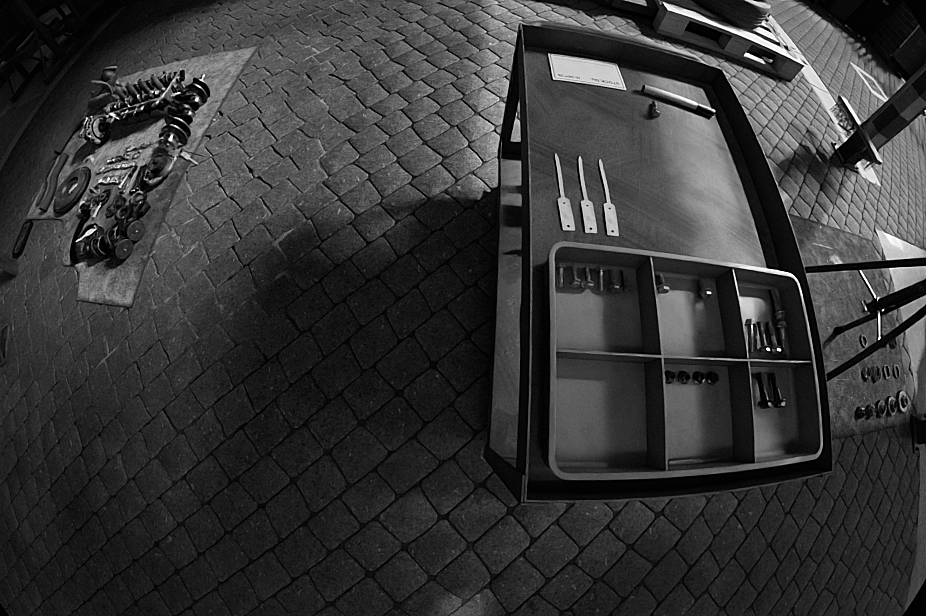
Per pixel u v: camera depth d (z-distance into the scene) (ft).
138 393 2.610
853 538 2.121
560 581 2.225
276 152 3.489
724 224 1.521
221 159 3.458
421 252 3.082
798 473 1.069
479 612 2.147
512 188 2.805
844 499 2.286
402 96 3.759
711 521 2.337
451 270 3.030
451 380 2.724
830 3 6.953
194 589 2.074
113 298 2.875
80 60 4.805
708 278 1.397
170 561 2.143
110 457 2.382
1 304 2.827
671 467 1.100
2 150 3.961
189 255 3.056
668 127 1.728
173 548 2.176
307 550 2.269
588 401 1.229
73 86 4.391
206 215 3.209
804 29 5.807
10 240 3.166
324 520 2.353
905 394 2.551
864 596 1.836
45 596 1.735
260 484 2.416
